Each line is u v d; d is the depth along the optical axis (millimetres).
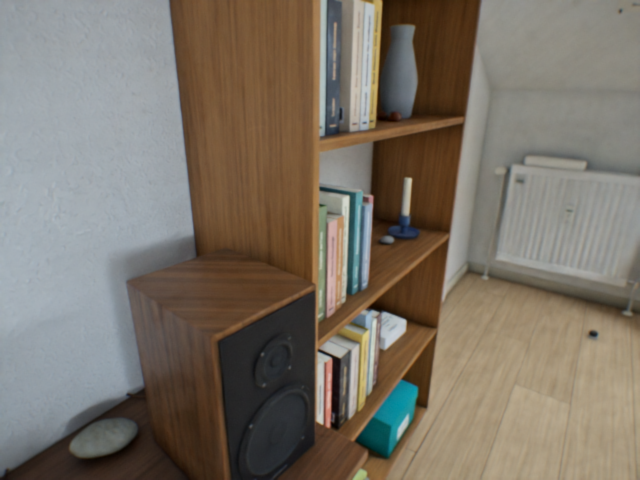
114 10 550
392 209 1240
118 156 596
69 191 551
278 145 562
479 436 1362
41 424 585
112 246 617
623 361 1743
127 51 575
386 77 933
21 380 551
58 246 554
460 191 2151
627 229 1991
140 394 702
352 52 612
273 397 488
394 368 1083
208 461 487
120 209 616
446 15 1001
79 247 577
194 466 523
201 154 663
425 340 1205
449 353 1789
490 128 2309
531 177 2173
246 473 483
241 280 519
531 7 1531
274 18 508
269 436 502
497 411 1468
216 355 410
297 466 570
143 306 497
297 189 565
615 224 2010
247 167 610
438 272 1210
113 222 611
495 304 2199
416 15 1042
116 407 673
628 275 2042
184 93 645
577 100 2038
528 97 2158
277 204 595
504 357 1765
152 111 625
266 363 465
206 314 441
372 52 662
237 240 671
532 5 1519
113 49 559
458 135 1065
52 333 571
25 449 574
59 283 565
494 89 2234
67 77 520
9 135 482
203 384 440
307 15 480
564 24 1576
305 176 550
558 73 1919
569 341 1880
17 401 552
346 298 789
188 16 593
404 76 917
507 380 1625
